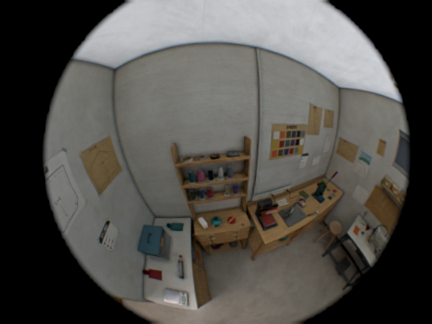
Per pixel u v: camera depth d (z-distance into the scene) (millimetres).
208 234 883
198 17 224
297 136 997
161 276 398
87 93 185
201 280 594
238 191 1007
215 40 498
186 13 171
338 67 402
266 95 778
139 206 809
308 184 1386
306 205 1055
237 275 877
